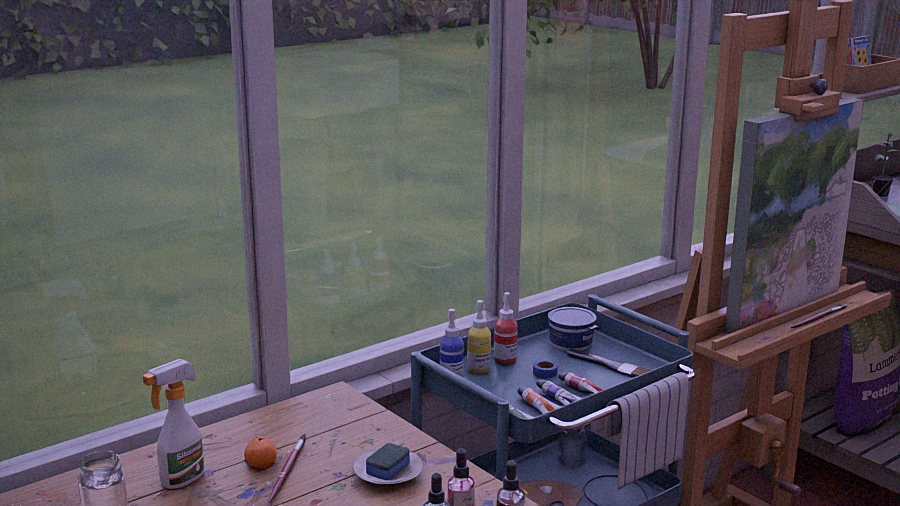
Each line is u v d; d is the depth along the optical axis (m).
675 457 2.265
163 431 1.879
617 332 2.491
